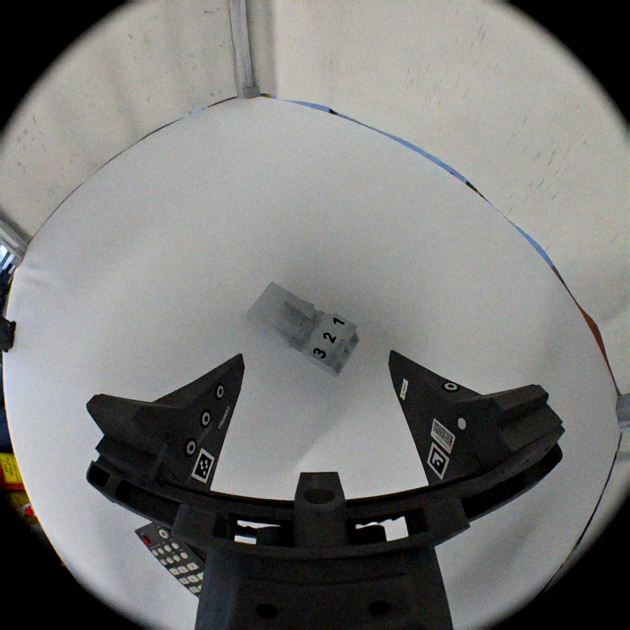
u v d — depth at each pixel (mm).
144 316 169
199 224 213
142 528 76
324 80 321
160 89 291
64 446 102
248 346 163
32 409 106
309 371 157
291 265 192
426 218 223
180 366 154
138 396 140
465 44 98
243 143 292
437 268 195
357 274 189
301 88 368
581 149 81
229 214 218
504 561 64
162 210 226
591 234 131
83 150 253
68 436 109
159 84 276
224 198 230
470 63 121
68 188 291
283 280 185
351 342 162
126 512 92
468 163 253
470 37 83
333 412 145
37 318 159
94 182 298
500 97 132
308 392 151
